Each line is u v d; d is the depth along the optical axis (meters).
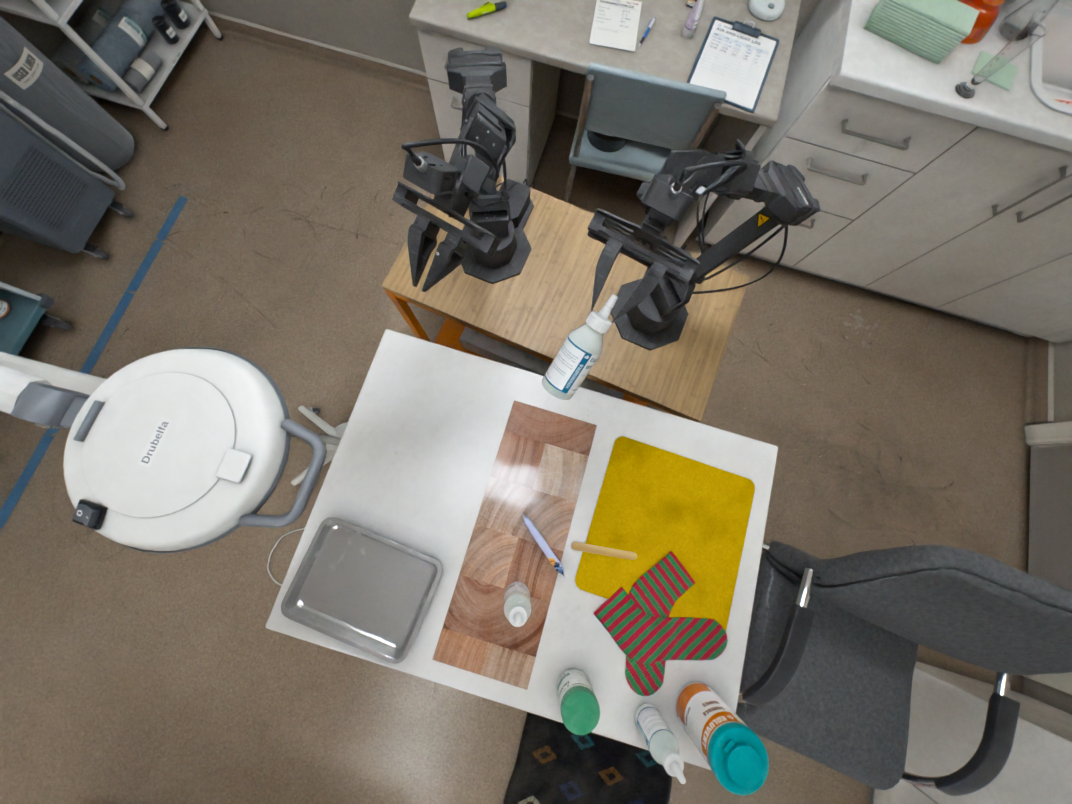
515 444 0.871
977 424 1.774
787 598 1.123
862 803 1.449
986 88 1.037
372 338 1.740
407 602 0.796
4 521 1.525
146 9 1.797
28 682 1.420
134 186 1.845
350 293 1.779
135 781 1.372
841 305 1.869
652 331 1.004
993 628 0.806
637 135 1.261
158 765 1.384
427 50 1.290
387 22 1.770
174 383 0.365
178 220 1.819
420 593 0.800
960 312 1.755
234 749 1.403
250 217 1.837
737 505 0.861
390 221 1.863
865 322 1.856
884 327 1.855
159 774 1.379
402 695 1.460
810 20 1.325
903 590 0.826
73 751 1.383
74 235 1.618
